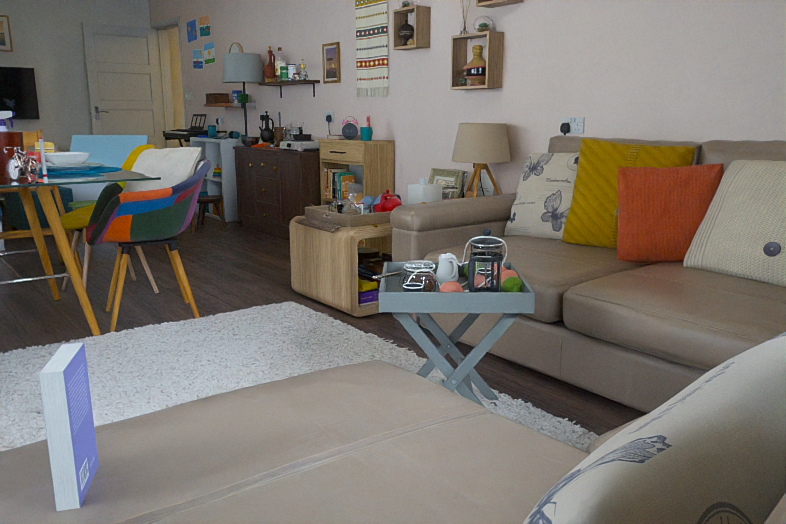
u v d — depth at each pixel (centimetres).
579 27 357.5
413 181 483.2
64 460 102.5
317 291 367.4
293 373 268.3
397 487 108.9
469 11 419.2
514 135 402.2
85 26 806.3
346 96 537.1
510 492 106.6
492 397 244.5
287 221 555.3
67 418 101.5
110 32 823.7
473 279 200.8
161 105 877.7
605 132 352.5
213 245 542.8
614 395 234.4
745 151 265.9
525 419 228.8
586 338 242.1
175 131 757.7
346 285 343.1
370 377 155.8
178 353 292.5
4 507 105.8
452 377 209.4
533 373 274.7
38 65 800.5
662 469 31.4
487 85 398.3
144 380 261.7
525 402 247.2
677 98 319.5
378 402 141.6
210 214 688.5
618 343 229.4
